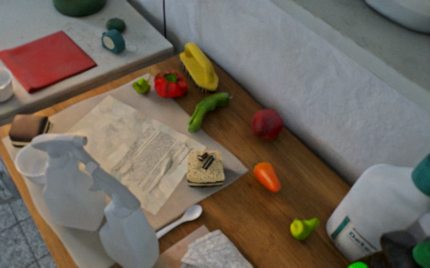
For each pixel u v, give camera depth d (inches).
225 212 30.58
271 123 33.57
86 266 26.76
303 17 18.57
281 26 32.40
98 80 40.65
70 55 41.57
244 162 34.01
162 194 31.08
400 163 28.60
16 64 39.52
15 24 44.49
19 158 29.64
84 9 45.93
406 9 17.30
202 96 39.00
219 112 37.75
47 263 59.09
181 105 37.89
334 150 33.81
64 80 39.21
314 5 18.53
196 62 40.28
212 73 37.70
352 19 18.02
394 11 17.75
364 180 24.48
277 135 36.47
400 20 17.75
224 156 34.20
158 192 31.16
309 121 34.81
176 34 48.16
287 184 32.90
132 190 31.06
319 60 30.64
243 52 38.32
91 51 42.59
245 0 34.65
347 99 30.06
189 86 39.79
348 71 28.79
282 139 36.20
